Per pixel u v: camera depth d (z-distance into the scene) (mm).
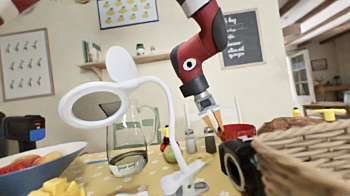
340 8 2838
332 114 414
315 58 4937
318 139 171
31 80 1383
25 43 1392
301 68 4507
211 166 350
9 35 1397
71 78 1384
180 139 1340
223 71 1341
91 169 435
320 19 3207
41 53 1385
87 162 504
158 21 1370
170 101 254
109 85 228
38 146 1380
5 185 282
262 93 1326
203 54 383
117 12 1374
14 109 1395
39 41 1388
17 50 1393
